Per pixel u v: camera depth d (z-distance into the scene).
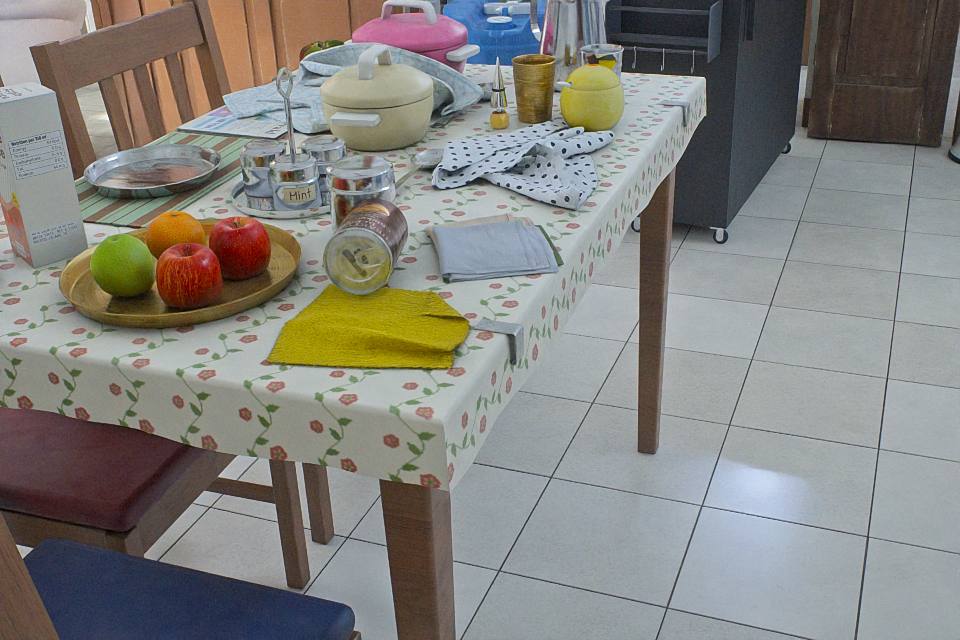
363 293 1.208
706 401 2.451
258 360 1.101
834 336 2.695
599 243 1.420
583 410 2.437
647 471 2.222
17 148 1.268
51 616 1.239
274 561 2.016
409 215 1.435
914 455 2.236
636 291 2.961
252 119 1.828
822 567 1.943
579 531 2.059
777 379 2.523
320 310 1.191
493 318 1.163
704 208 3.160
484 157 1.568
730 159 3.065
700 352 2.653
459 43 1.900
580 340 2.727
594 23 1.881
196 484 1.583
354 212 1.243
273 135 1.744
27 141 1.272
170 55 2.093
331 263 1.200
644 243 2.068
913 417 2.360
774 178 3.689
